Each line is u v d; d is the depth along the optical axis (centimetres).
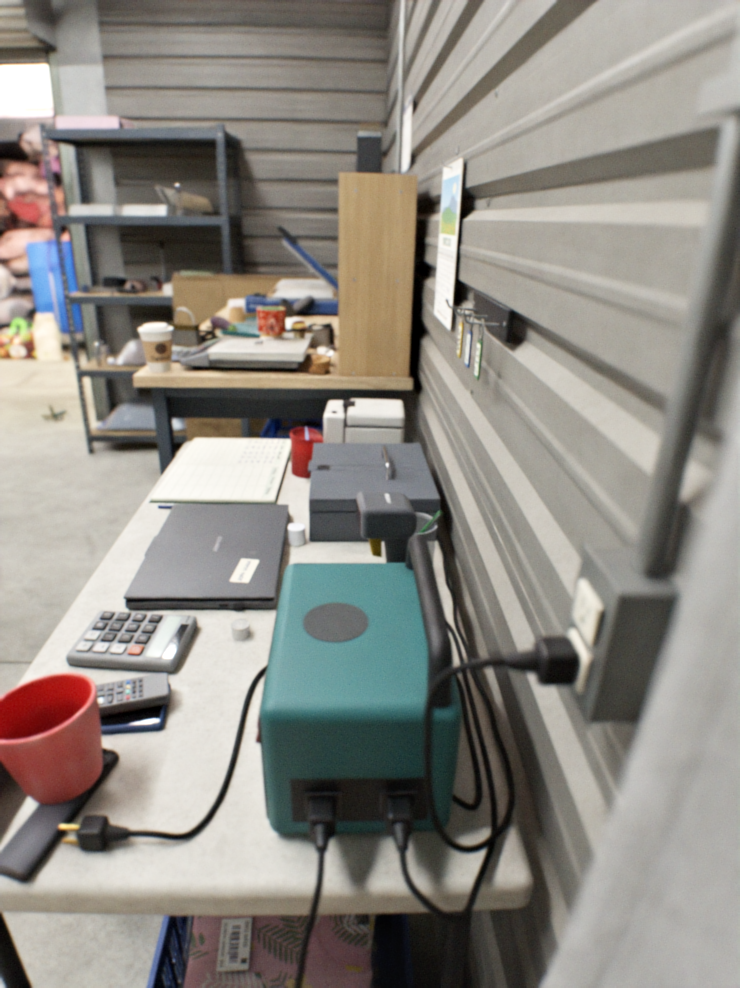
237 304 268.1
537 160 63.8
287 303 252.0
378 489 114.9
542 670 39.3
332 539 114.0
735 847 19.1
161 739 70.1
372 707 52.9
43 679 63.9
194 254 356.4
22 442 371.2
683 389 32.4
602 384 52.2
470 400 107.1
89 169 335.0
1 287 610.5
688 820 21.0
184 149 334.3
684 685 20.6
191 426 328.0
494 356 83.3
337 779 55.3
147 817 60.6
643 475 40.8
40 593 224.4
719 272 29.7
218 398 175.8
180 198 310.2
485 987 82.9
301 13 308.9
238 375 164.0
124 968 110.9
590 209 53.3
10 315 605.4
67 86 317.5
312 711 52.5
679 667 20.8
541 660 39.3
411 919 121.8
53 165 648.8
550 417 60.1
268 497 129.0
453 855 57.9
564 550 59.4
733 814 19.1
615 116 44.7
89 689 62.8
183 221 307.0
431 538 104.3
